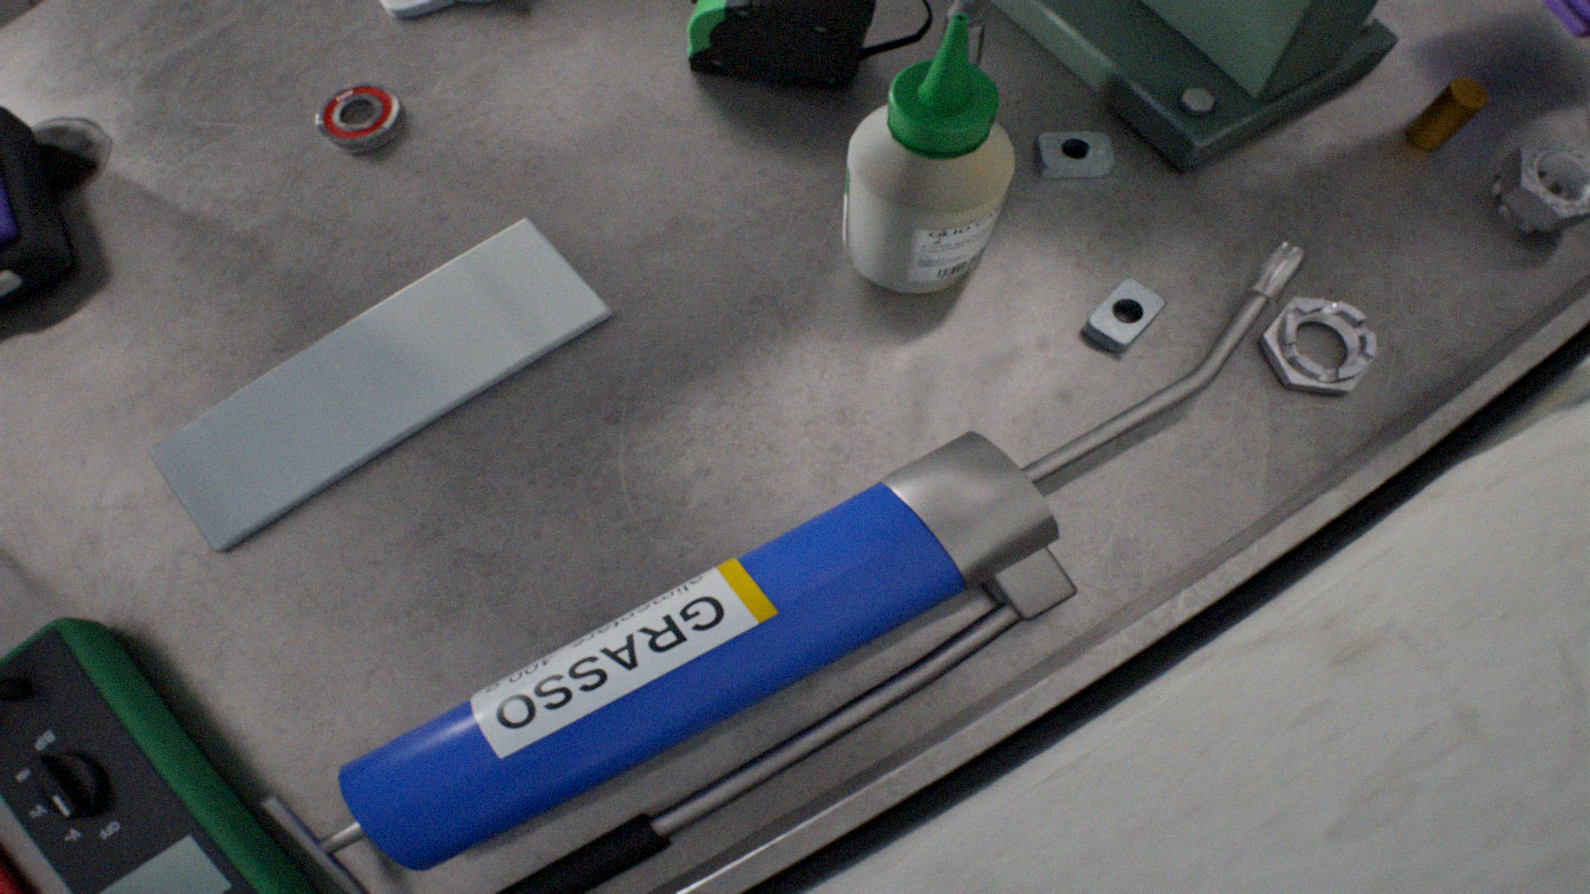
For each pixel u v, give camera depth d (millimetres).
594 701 395
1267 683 286
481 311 483
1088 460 474
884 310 491
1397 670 222
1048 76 520
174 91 525
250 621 458
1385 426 477
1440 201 505
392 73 524
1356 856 148
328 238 502
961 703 449
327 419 472
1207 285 493
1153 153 510
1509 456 355
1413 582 286
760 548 427
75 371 487
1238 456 474
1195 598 400
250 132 517
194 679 452
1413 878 129
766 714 449
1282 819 183
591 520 469
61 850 393
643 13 530
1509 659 182
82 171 513
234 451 468
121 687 419
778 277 495
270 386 476
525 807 398
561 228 501
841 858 408
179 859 393
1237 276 494
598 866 415
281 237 502
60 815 390
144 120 521
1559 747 136
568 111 517
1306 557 442
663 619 408
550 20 530
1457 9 535
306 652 455
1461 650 206
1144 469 473
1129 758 300
